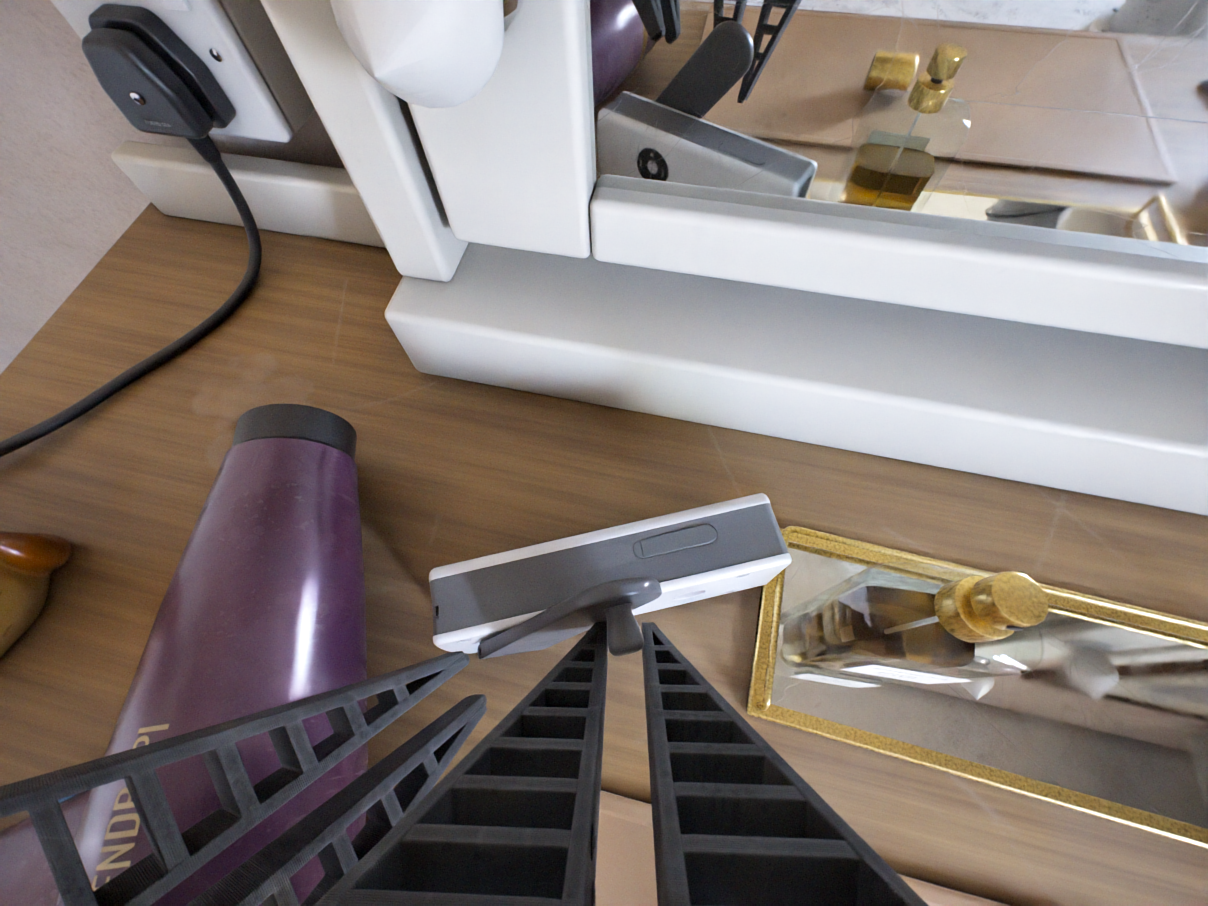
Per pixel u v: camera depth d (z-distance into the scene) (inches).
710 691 4.90
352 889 2.77
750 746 4.04
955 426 8.67
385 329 12.01
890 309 9.28
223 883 4.25
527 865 3.08
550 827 3.57
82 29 9.65
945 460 9.64
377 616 9.14
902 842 7.48
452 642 7.32
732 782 3.97
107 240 18.32
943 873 7.31
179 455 10.72
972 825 7.54
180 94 9.47
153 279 12.97
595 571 7.53
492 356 10.03
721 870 3.02
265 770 5.89
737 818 3.49
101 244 18.63
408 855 3.12
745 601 9.04
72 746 8.40
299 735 4.51
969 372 8.64
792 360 8.87
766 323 9.24
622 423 10.69
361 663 7.58
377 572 9.49
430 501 10.07
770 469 10.13
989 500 9.70
